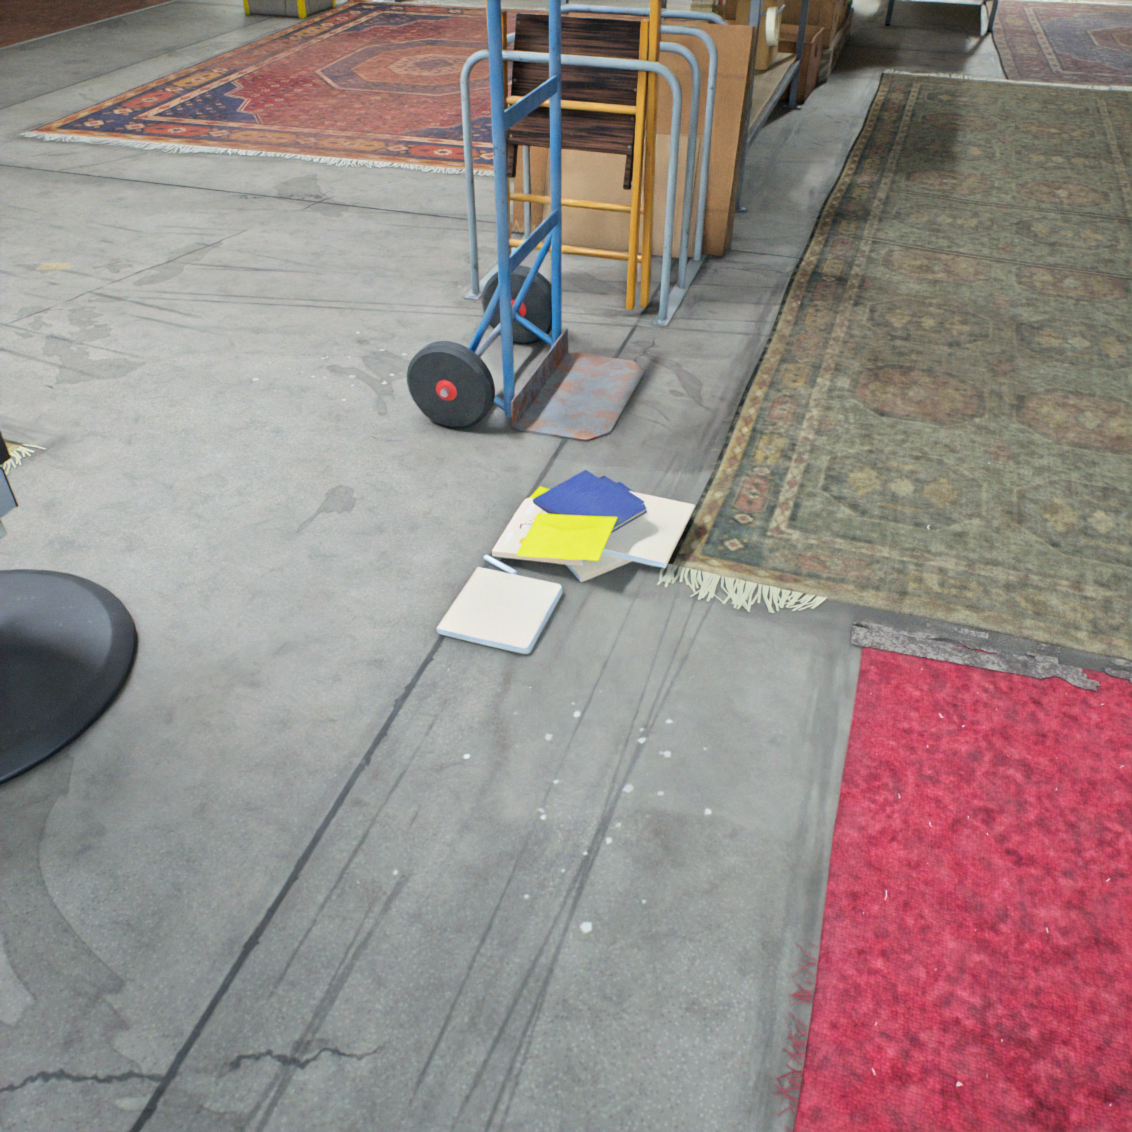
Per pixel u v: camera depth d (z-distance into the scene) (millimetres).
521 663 1657
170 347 2570
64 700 1543
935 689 1607
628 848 1371
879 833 1388
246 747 1511
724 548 1901
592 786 1455
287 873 1338
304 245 3133
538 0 6600
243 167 3756
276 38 5594
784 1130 1086
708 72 2861
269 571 1847
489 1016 1184
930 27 5925
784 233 3230
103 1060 1142
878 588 1808
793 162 3829
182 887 1321
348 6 6382
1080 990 1209
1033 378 2445
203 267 2989
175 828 1395
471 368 2135
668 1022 1179
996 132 4150
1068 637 1706
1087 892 1315
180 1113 1097
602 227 3095
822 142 4041
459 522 1970
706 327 2674
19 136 4069
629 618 1747
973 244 3149
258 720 1555
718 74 2856
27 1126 1086
